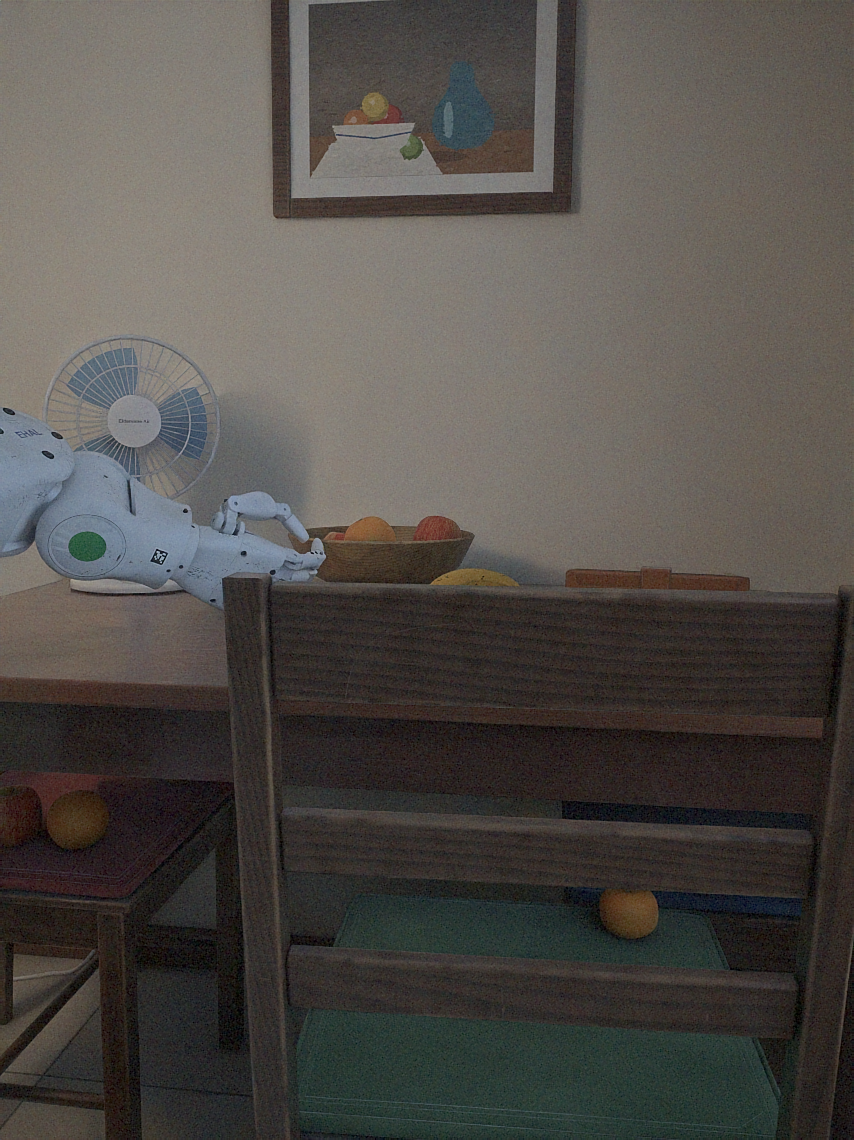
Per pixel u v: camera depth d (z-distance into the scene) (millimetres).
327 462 1695
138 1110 1209
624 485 1632
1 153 1704
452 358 1644
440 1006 689
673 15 1533
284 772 972
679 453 1614
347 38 1593
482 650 618
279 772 667
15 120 1694
